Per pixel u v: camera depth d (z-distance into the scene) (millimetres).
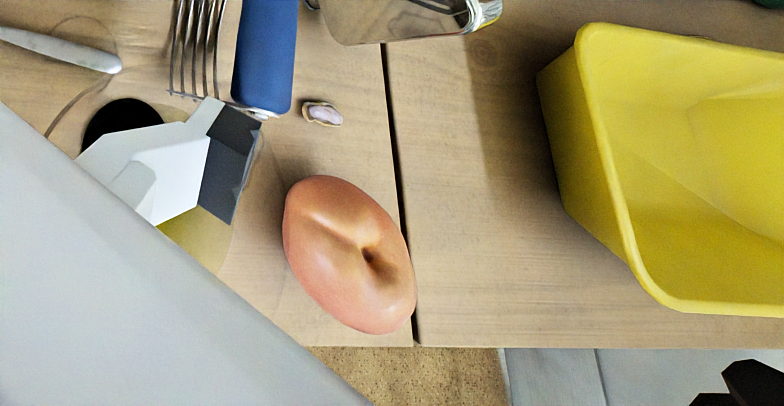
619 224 224
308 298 236
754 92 304
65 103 244
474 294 254
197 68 265
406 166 271
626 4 351
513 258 266
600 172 242
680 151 312
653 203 293
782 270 254
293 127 265
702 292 223
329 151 265
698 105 322
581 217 259
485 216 271
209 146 65
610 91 311
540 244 272
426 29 192
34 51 250
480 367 1056
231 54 272
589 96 244
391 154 272
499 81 304
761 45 366
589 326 261
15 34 238
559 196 285
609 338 261
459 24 175
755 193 294
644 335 266
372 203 202
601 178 241
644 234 263
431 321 245
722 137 310
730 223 293
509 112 298
